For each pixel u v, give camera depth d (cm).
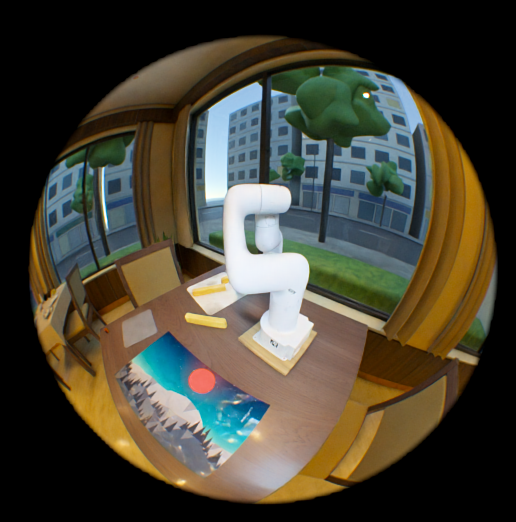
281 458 11.0
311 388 28.4
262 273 26.1
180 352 36.1
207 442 13.7
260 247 46.7
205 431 16.5
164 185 145.6
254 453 12.6
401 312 46.9
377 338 63.6
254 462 10.0
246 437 16.6
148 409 16.3
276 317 34.1
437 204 22.3
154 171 124.4
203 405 23.0
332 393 26.0
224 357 37.1
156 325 43.6
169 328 43.7
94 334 58.0
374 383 70.0
